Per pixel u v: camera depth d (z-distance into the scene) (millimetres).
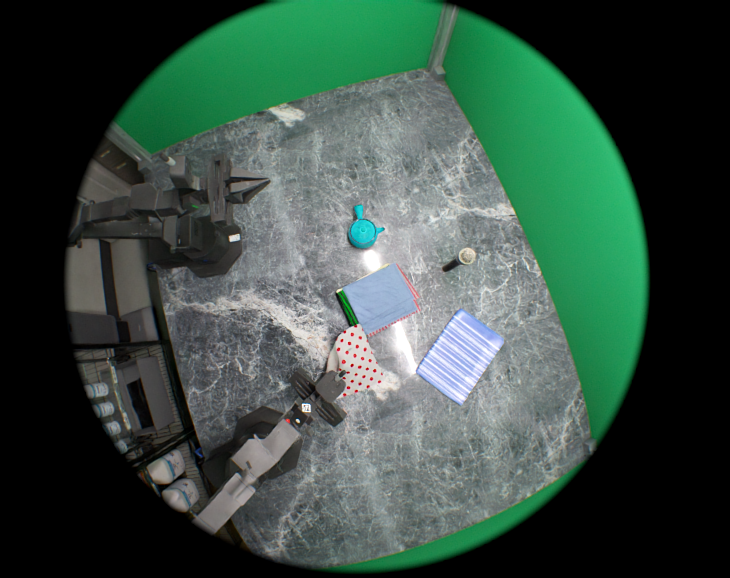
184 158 399
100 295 1458
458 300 764
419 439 702
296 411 490
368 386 723
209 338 747
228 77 697
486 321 754
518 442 697
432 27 725
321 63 765
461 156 839
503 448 695
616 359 559
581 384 715
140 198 475
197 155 844
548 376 727
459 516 663
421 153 840
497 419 709
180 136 833
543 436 698
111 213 465
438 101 876
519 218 797
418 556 598
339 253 787
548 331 748
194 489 1228
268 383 727
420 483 682
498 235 796
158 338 1522
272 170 831
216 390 723
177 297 766
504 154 757
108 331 1270
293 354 740
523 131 648
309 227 800
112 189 1175
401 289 749
